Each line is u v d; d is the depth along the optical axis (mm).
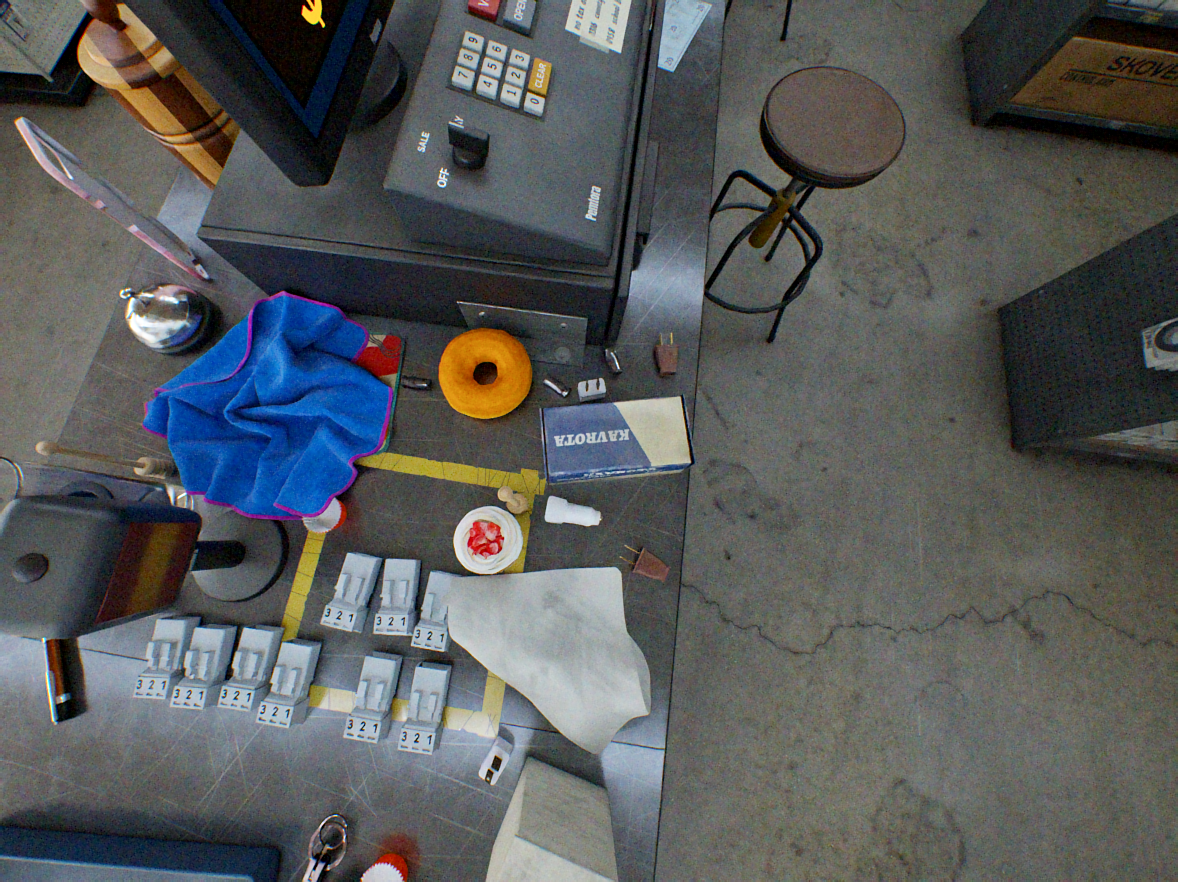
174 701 358
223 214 369
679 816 1209
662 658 390
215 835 355
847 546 1388
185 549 318
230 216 368
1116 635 1325
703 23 576
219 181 377
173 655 370
